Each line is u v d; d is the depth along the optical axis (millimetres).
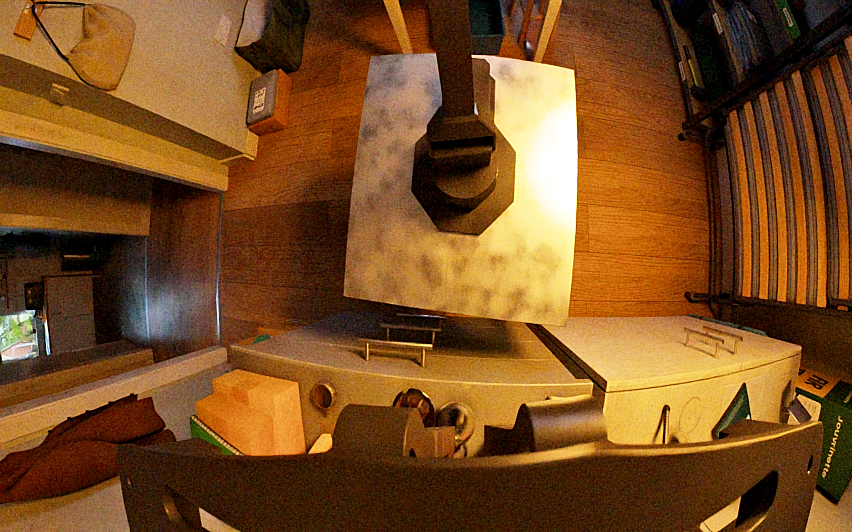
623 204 1135
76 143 457
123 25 416
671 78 1044
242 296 1472
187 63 834
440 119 356
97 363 1101
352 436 63
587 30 1126
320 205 1373
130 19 437
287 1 1150
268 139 1427
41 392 523
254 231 1448
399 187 559
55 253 1378
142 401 560
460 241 542
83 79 338
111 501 316
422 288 555
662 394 413
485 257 535
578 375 580
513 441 74
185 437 743
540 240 517
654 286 1113
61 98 301
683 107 1039
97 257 1699
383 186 564
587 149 1159
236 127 1256
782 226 436
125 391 751
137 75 589
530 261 521
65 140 396
